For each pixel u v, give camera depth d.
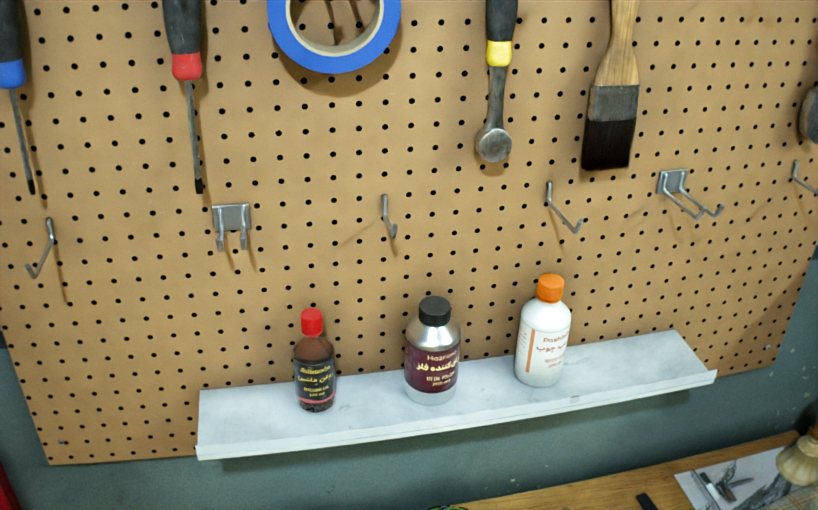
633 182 0.777
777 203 0.842
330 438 0.715
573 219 0.781
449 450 0.936
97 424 0.769
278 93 0.647
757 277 0.891
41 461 0.805
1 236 0.647
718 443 1.075
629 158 0.727
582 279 0.822
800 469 0.975
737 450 1.044
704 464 1.021
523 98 0.703
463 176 0.727
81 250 0.672
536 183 0.750
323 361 0.721
